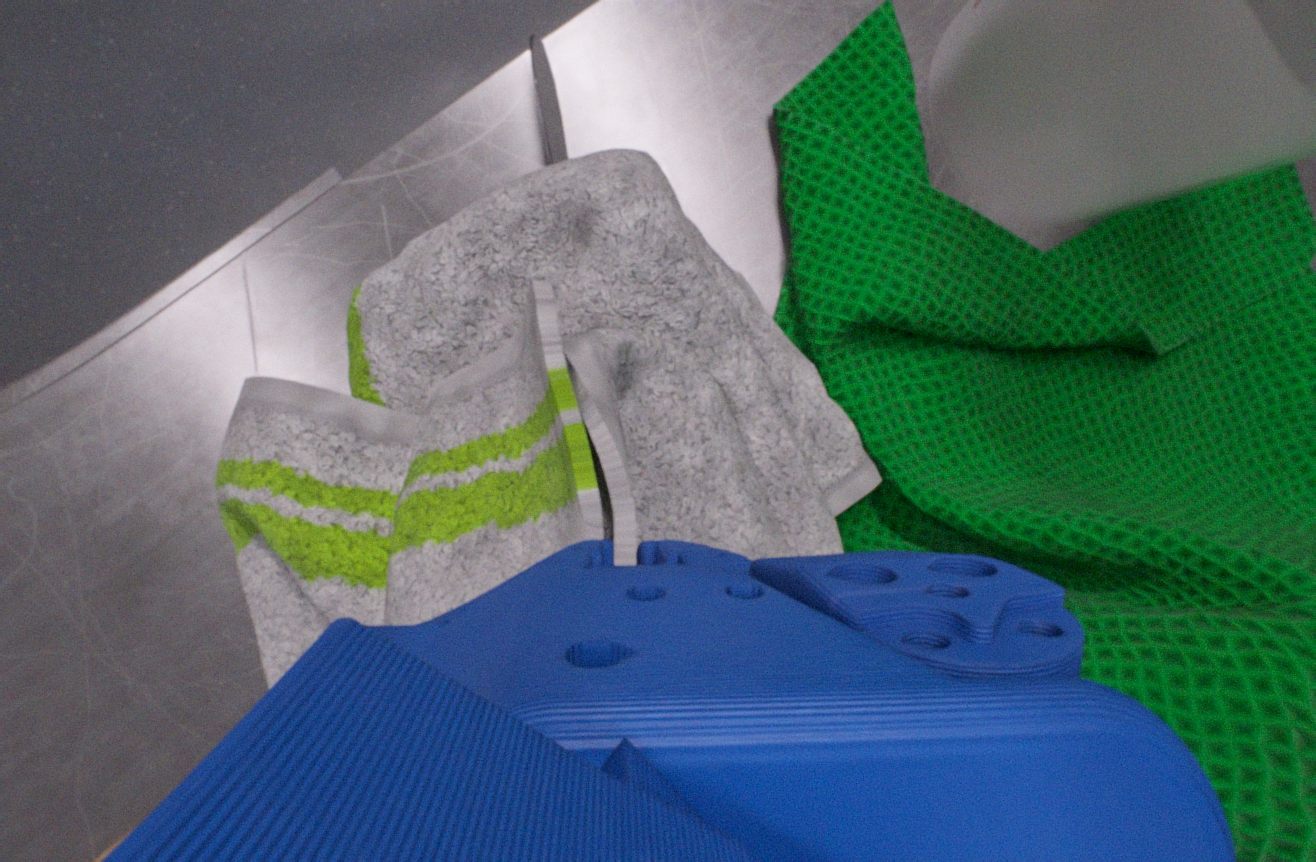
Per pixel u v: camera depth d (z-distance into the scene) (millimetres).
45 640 217
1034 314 254
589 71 247
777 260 257
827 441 234
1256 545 252
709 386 199
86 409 219
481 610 65
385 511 201
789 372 233
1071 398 273
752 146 256
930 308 241
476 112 240
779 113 247
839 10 263
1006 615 57
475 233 207
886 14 252
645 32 250
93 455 219
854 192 246
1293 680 175
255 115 1063
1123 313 253
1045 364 272
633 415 189
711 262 232
